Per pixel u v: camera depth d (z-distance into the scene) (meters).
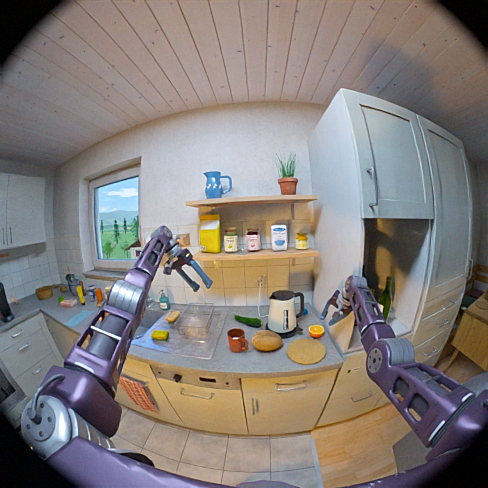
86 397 0.071
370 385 0.604
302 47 0.485
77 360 0.110
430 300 0.539
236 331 0.752
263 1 0.219
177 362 0.597
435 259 0.515
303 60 0.583
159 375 0.616
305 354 0.629
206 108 1.042
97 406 0.076
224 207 1.116
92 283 1.236
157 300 1.203
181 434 0.652
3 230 0.384
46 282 1.045
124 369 0.635
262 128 1.046
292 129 1.037
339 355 0.587
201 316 1.031
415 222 0.615
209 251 1.012
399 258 0.749
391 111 0.458
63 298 0.882
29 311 0.532
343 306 0.545
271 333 0.698
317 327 0.775
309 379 0.578
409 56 0.269
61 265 1.254
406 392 0.120
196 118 1.053
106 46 0.248
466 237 0.493
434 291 0.531
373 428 0.507
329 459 0.385
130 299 0.291
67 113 0.529
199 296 1.179
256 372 0.561
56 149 0.828
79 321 0.713
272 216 1.109
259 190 1.095
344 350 0.598
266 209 1.106
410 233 0.657
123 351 0.202
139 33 0.270
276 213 1.105
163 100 0.858
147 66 0.508
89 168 1.126
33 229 0.778
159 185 1.118
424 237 0.555
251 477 0.332
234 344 0.678
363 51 0.397
